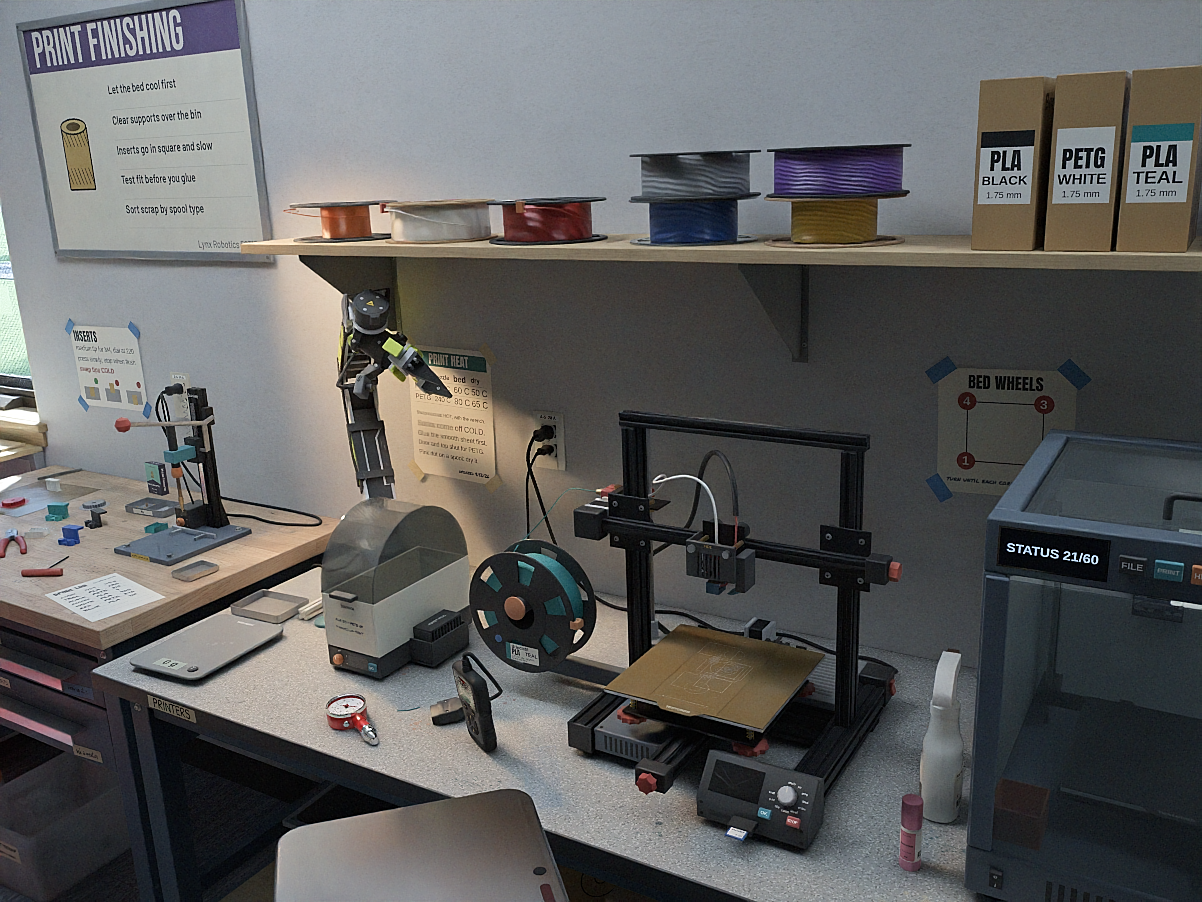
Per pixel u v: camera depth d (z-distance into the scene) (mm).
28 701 2168
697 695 1426
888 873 1249
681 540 1502
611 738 1483
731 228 1596
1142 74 1194
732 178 1551
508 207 1719
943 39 1530
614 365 1955
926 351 1653
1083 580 1048
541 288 1997
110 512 2544
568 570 1651
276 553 2229
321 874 1159
